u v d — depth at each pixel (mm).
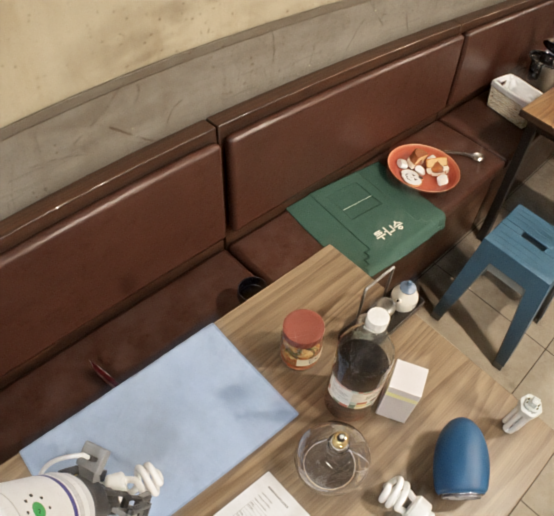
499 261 1582
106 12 881
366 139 1701
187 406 932
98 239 1118
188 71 1114
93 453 616
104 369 1266
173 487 828
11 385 1217
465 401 951
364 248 1571
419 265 1992
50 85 897
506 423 890
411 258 1849
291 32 1259
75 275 1133
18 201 1001
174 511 800
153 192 1154
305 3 1227
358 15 1396
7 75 820
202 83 1167
